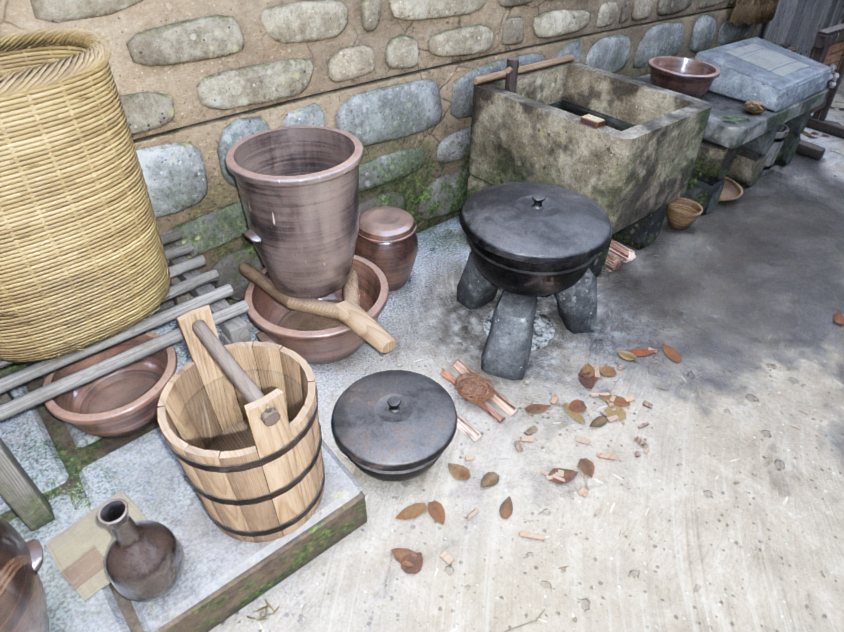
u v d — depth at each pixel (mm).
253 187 1295
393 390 1349
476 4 1843
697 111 1772
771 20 3109
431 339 1741
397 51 1733
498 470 1372
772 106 2269
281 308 1768
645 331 1783
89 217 923
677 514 1278
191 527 1110
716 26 2955
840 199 2542
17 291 907
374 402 1317
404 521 1262
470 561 1190
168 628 973
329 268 1473
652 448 1426
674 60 2417
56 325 978
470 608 1113
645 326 1802
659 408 1531
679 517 1272
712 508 1290
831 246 2210
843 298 1937
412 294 1917
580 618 1097
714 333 1779
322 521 1141
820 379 1621
